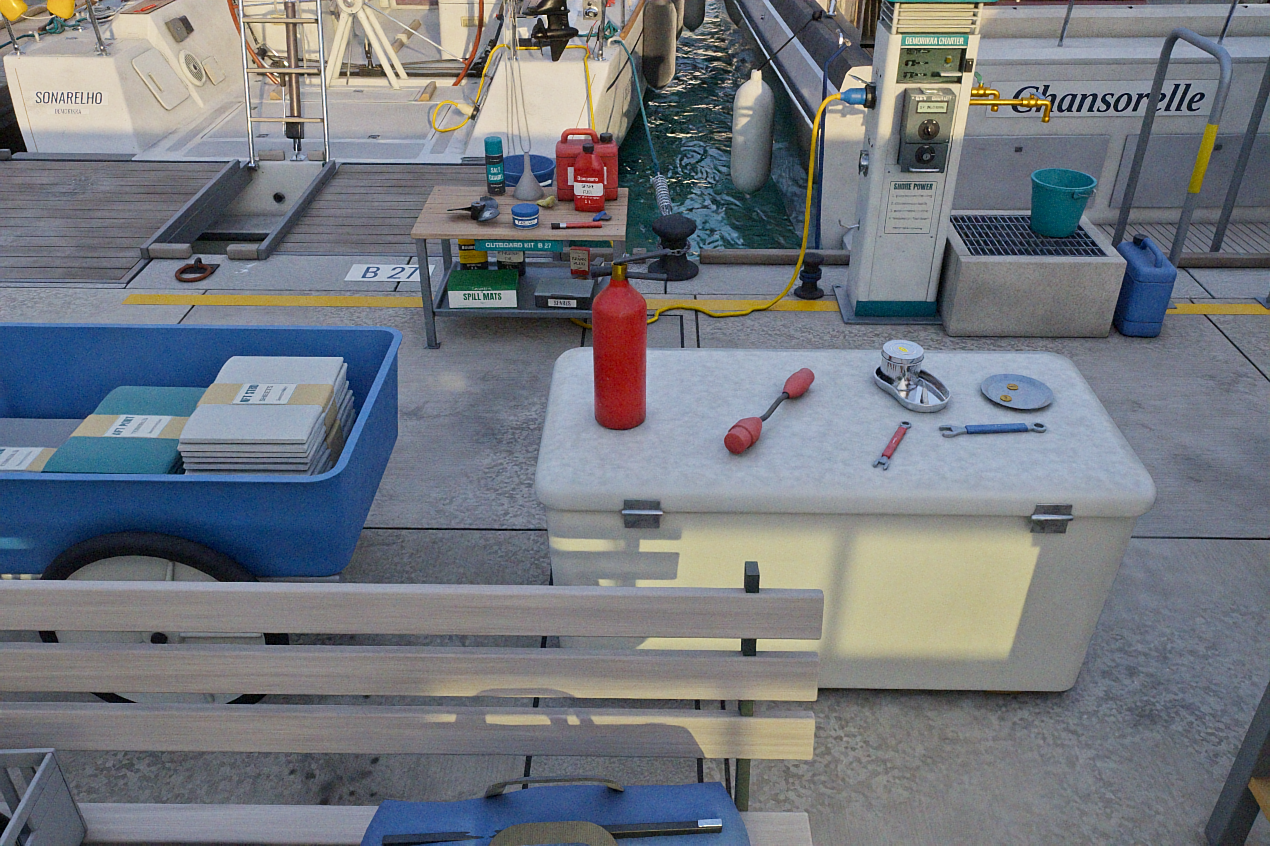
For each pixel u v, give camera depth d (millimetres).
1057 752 2289
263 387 2344
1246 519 2989
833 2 5899
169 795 2189
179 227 4781
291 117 5545
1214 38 5009
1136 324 3886
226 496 2080
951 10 3460
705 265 4463
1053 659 2336
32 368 2636
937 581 2215
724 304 4144
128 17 6106
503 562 2819
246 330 2583
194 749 1588
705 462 2134
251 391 2329
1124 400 3538
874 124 3717
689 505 2094
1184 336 3928
